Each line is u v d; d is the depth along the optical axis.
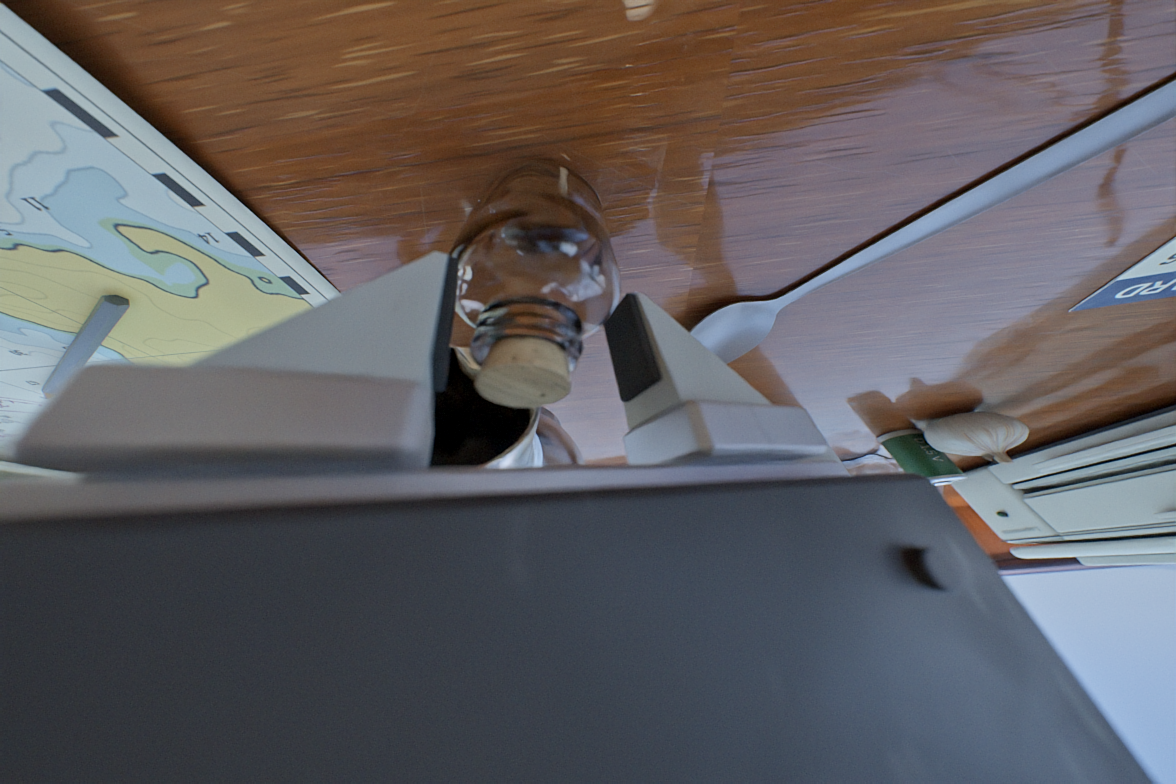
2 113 0.083
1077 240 0.128
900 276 0.141
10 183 0.099
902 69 0.082
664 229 0.118
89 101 0.080
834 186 0.107
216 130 0.089
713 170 0.101
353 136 0.091
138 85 0.081
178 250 0.120
